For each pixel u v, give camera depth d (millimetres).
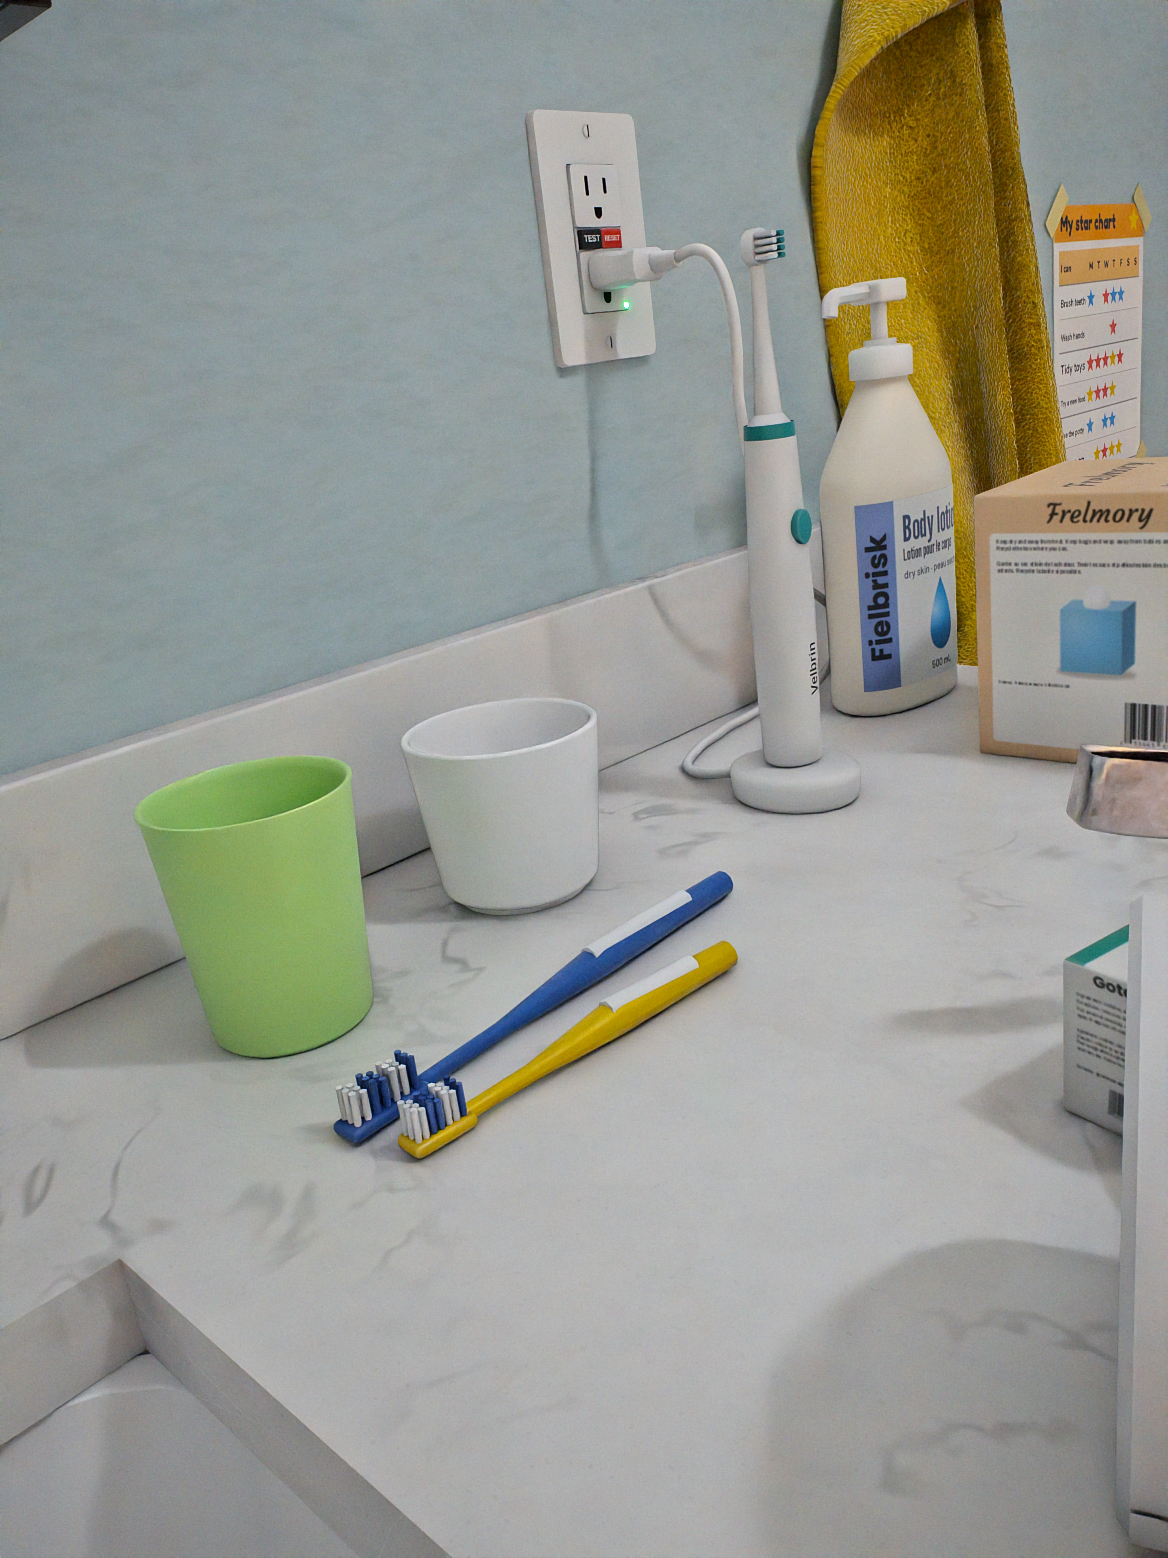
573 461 634
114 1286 327
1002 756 603
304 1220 332
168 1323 314
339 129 514
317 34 501
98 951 471
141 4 451
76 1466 323
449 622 592
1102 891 456
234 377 497
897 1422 248
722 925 467
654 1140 346
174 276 474
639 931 448
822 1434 248
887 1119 342
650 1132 350
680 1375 267
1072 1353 259
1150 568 531
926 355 786
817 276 756
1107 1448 237
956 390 795
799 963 432
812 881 495
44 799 448
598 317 625
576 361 619
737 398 594
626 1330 281
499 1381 271
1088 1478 232
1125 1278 177
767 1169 328
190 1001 462
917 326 788
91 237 450
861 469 646
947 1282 282
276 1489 303
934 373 786
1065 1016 327
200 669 504
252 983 402
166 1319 314
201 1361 304
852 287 632
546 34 583
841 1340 270
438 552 581
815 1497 235
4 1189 362
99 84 444
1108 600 547
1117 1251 285
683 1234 308
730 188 689
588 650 635
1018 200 758
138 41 452
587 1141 350
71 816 456
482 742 539
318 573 537
